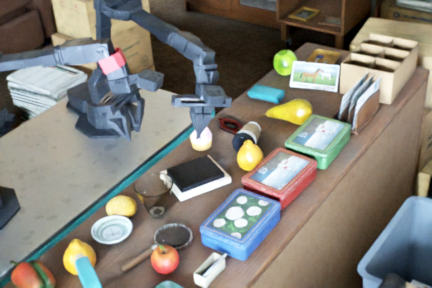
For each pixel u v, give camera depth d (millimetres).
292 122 1880
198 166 1706
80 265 1101
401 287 1599
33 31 4109
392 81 1910
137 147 1886
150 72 1405
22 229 1613
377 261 1926
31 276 1347
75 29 2962
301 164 1641
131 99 1484
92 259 1419
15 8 3999
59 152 1890
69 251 1408
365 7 3930
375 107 1911
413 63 2070
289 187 1567
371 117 1886
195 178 1663
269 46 4135
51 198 1710
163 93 2145
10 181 1785
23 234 1597
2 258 1529
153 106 2078
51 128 2004
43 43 4392
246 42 4206
